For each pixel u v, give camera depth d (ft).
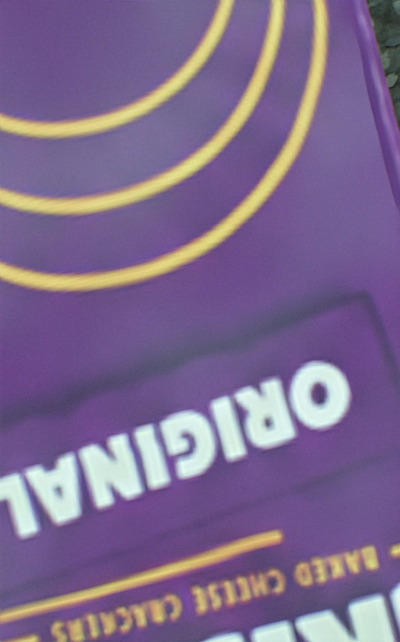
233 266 0.473
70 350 0.470
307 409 0.471
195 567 0.467
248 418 0.470
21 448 0.468
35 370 0.469
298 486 0.469
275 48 0.480
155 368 0.470
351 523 0.468
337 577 0.467
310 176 0.477
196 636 0.465
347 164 0.478
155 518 0.468
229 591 0.466
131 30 0.479
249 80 0.479
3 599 0.467
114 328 0.471
